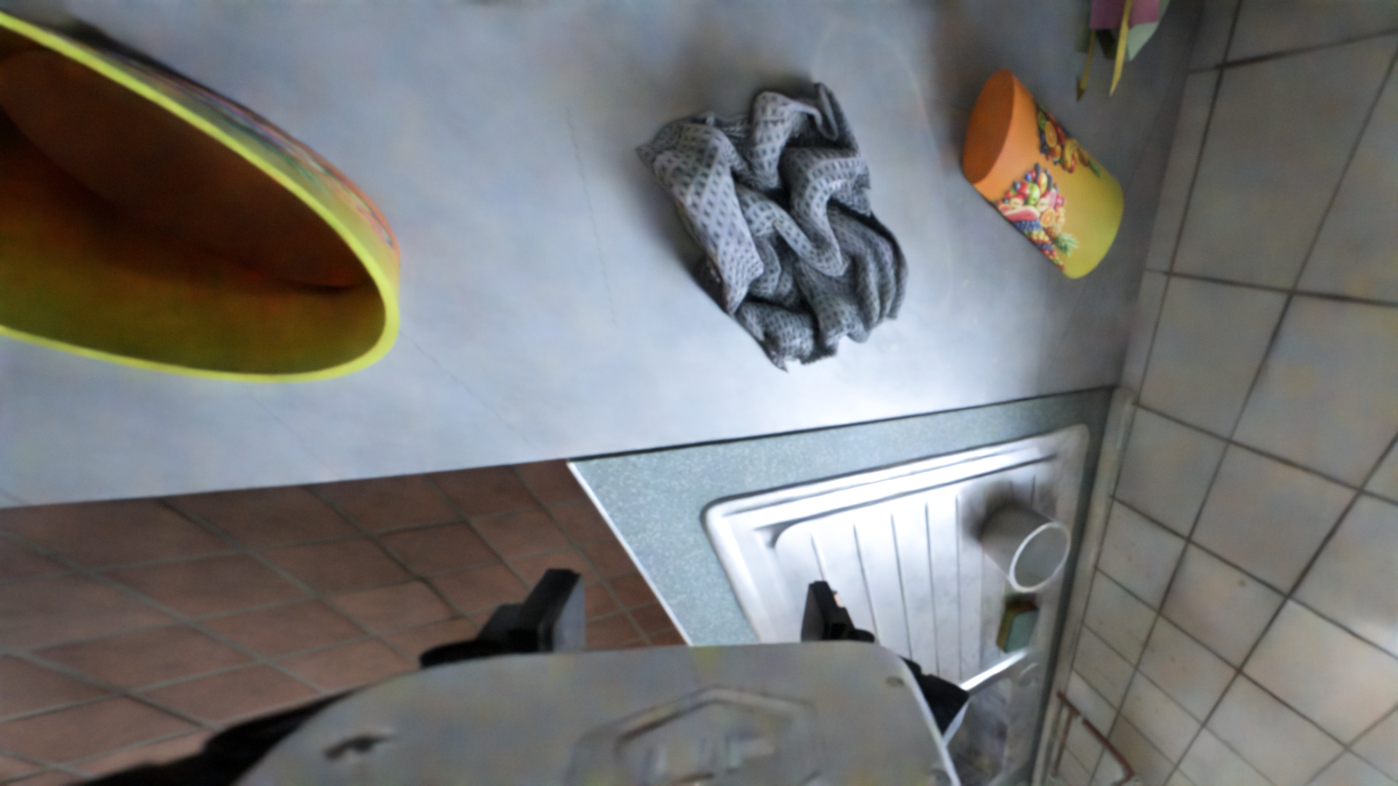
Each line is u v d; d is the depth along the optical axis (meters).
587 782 0.073
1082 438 0.633
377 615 0.911
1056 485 0.658
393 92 0.214
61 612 0.743
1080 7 0.356
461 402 0.267
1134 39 0.338
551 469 0.934
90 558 0.729
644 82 0.248
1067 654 0.976
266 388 0.234
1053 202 0.353
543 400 0.284
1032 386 0.524
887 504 0.488
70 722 0.803
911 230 0.358
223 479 0.241
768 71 0.271
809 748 0.092
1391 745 0.516
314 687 0.922
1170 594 0.693
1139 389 0.605
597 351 0.286
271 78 0.201
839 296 0.342
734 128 0.256
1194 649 0.696
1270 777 0.670
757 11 0.259
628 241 0.271
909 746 0.103
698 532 0.378
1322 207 0.399
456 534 0.908
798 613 0.492
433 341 0.251
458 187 0.233
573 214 0.255
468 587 0.962
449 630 0.983
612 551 1.075
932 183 0.350
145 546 0.744
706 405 0.334
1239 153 0.432
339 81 0.208
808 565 0.467
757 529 0.406
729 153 0.253
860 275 0.337
